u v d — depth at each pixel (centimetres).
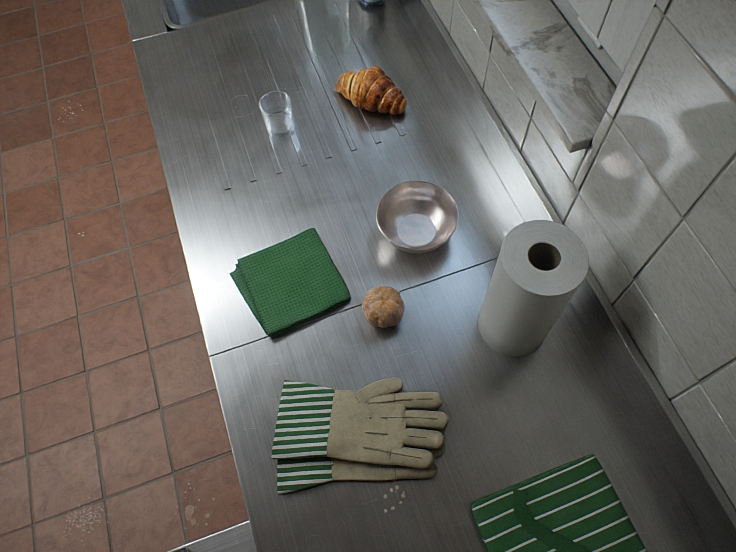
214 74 122.9
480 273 100.0
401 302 93.0
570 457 86.1
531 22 88.2
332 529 82.8
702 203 62.3
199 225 106.3
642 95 65.8
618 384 90.1
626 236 77.9
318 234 104.6
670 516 82.1
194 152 113.8
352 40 126.0
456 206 99.6
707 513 77.8
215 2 166.7
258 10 131.2
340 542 82.0
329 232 104.7
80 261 208.1
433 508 83.6
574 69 83.7
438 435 85.1
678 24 57.4
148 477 174.1
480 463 86.1
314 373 93.1
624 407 89.1
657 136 65.7
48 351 193.1
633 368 84.1
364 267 101.3
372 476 84.6
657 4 59.2
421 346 94.5
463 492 84.4
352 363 93.6
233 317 97.9
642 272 77.1
